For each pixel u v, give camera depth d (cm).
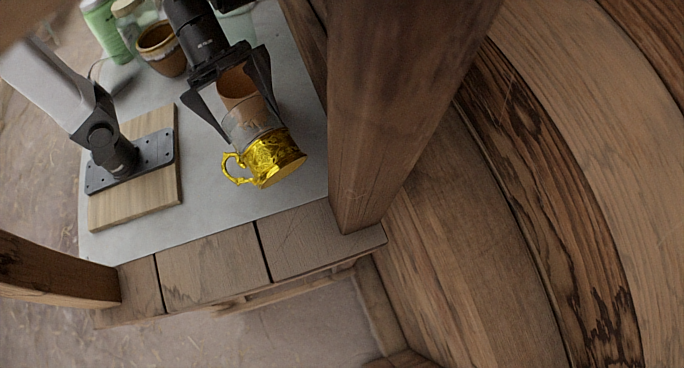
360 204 27.8
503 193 27.9
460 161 28.3
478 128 28.8
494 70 23.3
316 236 38.8
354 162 19.2
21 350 67.9
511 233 25.7
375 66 11.0
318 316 101.0
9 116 127.0
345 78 14.6
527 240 25.8
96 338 84.8
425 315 65.4
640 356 11.9
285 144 30.7
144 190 37.6
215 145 42.9
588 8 11.6
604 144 14.5
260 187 31.4
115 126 29.6
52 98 19.7
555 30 15.1
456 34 10.3
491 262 24.5
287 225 39.1
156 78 48.1
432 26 9.5
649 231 11.8
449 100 15.4
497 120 25.5
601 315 16.8
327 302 103.3
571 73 15.3
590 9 11.5
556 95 17.4
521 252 25.0
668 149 9.5
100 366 79.8
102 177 36.7
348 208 28.1
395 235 70.1
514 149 24.5
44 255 19.3
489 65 23.7
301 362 93.7
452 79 13.4
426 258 54.6
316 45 36.6
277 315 100.0
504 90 23.1
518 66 20.1
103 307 30.4
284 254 37.5
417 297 67.6
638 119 11.2
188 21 26.6
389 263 85.6
